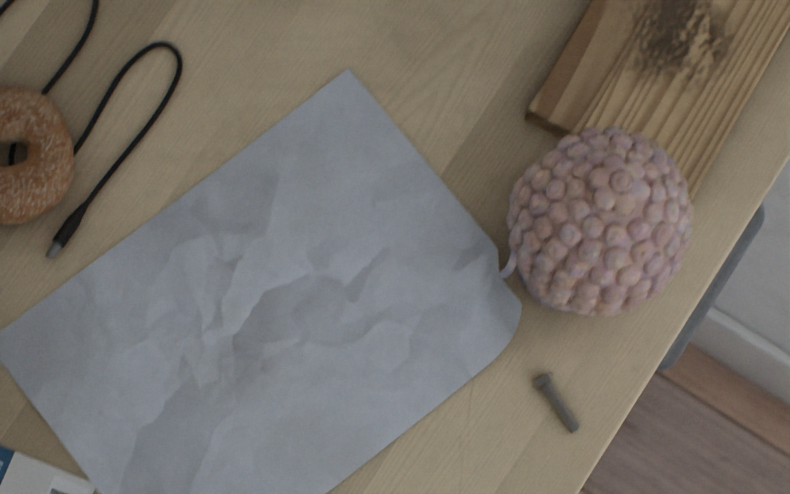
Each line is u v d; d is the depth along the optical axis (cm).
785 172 136.1
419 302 94.4
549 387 93.0
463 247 94.9
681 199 82.1
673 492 183.8
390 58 96.8
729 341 178.1
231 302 94.3
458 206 95.3
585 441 93.4
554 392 92.9
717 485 184.0
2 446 92.8
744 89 94.9
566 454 93.3
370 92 96.5
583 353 94.2
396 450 93.2
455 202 95.4
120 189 95.4
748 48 95.3
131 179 95.5
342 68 96.7
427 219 95.2
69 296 94.3
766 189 95.9
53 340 93.9
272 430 93.1
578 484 93.0
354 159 95.7
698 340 184.0
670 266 84.0
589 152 81.0
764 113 96.5
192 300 94.3
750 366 181.4
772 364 176.5
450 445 93.3
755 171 96.0
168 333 94.0
